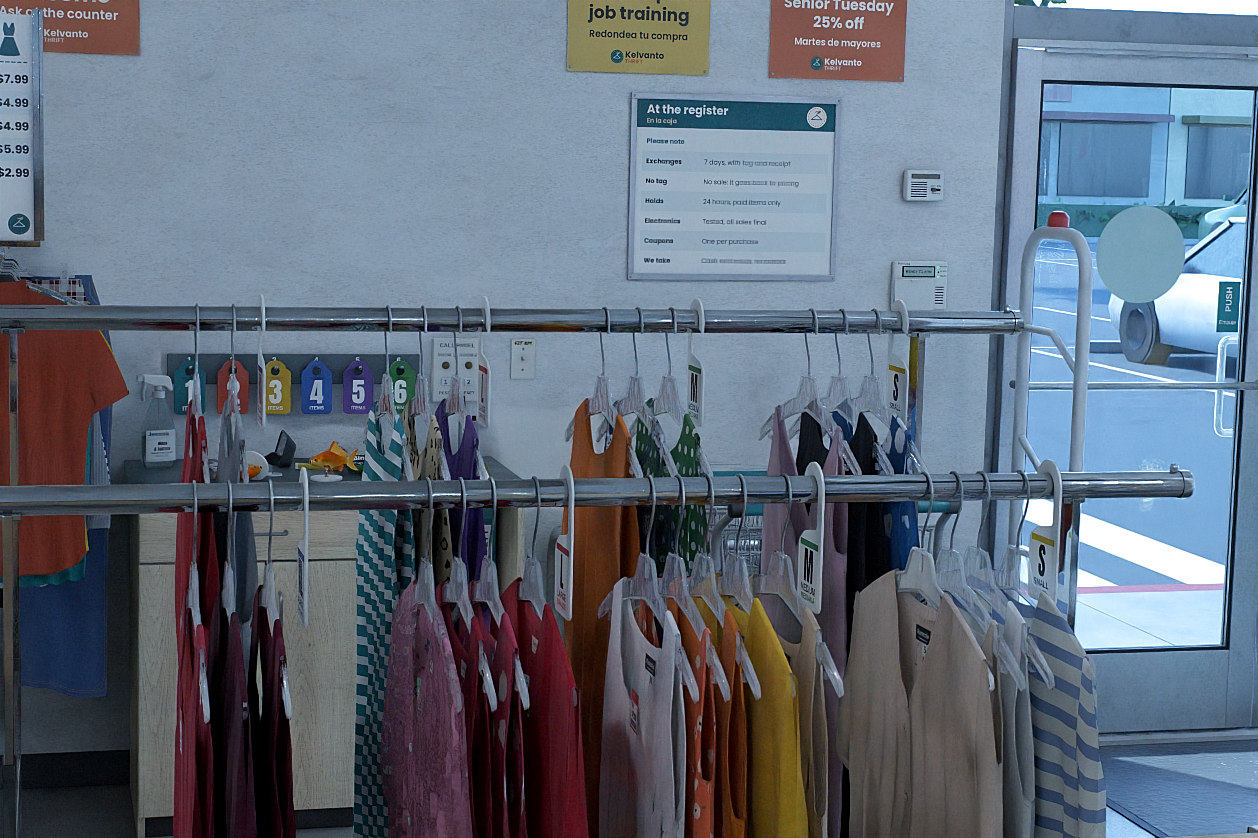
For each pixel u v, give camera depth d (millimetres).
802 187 6586
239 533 2963
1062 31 6781
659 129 6458
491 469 6194
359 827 3140
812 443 3183
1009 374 6874
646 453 2953
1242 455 7106
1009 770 2530
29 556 5228
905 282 6671
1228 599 7164
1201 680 7171
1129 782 6575
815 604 2567
